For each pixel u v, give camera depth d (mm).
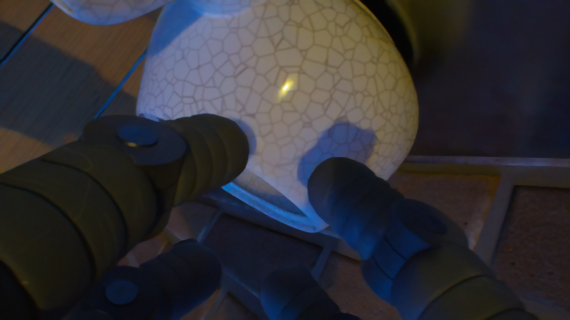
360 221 75
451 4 129
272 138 120
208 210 463
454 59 151
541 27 119
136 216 52
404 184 243
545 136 163
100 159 50
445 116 189
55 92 624
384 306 203
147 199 54
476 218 191
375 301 209
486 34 132
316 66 117
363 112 125
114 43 670
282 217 199
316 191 83
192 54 123
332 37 118
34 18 604
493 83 152
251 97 118
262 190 214
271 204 199
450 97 174
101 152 52
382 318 200
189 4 128
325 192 81
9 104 590
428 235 68
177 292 85
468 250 69
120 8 89
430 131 209
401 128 139
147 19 699
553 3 110
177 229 509
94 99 656
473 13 127
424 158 244
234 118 119
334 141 125
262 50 116
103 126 59
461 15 130
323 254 267
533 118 157
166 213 65
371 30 124
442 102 180
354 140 128
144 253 555
